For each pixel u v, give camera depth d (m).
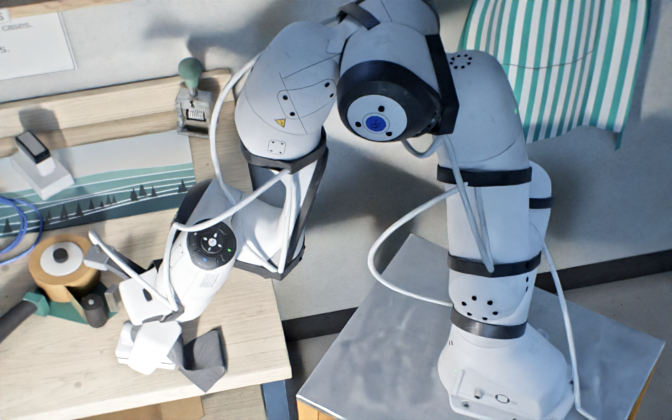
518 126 1.282
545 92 2.229
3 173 1.995
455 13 2.065
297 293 2.681
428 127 1.228
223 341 1.759
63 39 1.924
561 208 2.621
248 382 1.738
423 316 1.789
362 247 2.585
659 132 2.468
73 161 2.008
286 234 1.422
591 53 2.210
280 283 2.634
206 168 1.991
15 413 1.690
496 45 2.134
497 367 1.606
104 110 2.049
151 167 1.993
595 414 1.668
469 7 2.060
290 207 1.385
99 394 1.706
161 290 1.498
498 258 1.358
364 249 2.593
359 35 1.212
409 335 1.767
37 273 1.788
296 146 1.323
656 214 2.721
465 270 1.367
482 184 1.285
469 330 1.540
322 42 1.237
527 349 1.617
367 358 1.743
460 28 2.097
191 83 1.955
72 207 1.940
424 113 1.190
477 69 1.224
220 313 1.793
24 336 1.778
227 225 1.430
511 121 1.263
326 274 2.642
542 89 2.220
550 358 1.638
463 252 1.374
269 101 1.269
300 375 2.778
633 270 2.898
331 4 1.987
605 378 1.707
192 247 1.405
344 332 1.775
